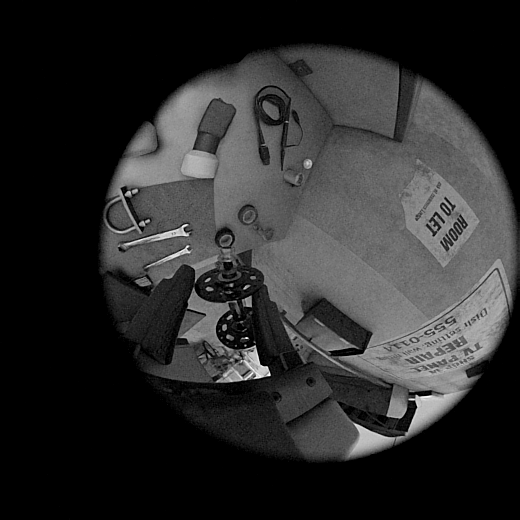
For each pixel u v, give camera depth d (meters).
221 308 1.445
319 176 0.322
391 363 0.359
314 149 0.248
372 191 0.251
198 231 0.156
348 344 0.344
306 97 0.088
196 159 0.058
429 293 0.212
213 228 0.188
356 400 0.438
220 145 0.089
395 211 0.232
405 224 0.226
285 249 0.540
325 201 0.346
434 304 0.200
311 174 0.334
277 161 0.206
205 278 0.073
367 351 0.447
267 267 0.712
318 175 0.323
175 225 0.103
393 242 0.262
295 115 0.119
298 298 0.622
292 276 0.579
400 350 0.311
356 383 0.602
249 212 0.254
